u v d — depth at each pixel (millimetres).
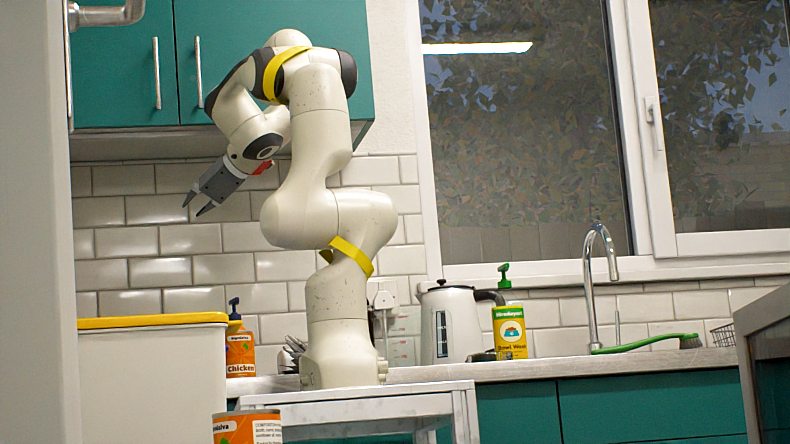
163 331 1964
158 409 1947
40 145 389
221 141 3644
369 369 2648
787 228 4074
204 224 3752
